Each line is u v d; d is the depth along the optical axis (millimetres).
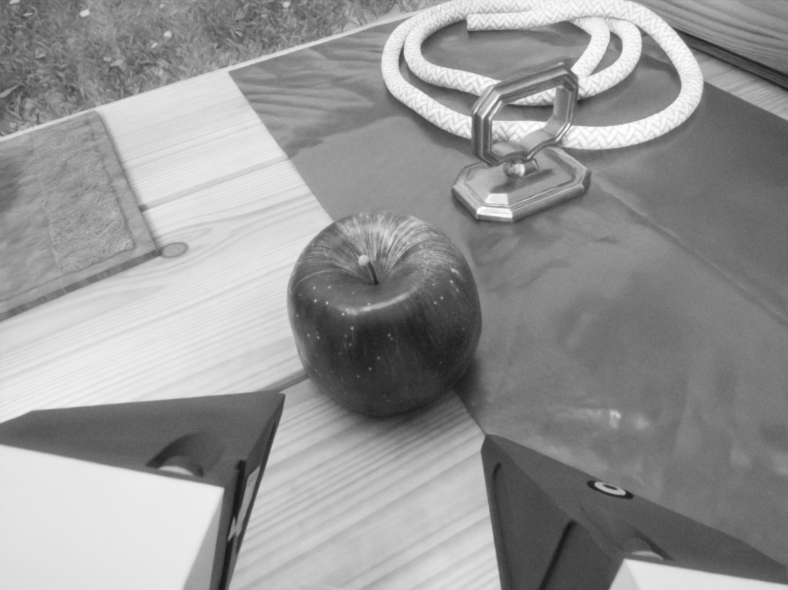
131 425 81
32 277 255
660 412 182
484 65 366
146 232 270
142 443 74
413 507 169
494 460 121
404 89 325
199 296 242
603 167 277
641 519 88
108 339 229
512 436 181
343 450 184
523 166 258
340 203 277
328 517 169
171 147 333
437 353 162
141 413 88
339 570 158
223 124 346
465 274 171
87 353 225
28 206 296
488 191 257
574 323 210
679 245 231
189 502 59
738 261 223
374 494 173
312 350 167
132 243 265
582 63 331
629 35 350
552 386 193
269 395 122
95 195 297
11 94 2134
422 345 159
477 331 180
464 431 185
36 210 293
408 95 320
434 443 183
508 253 240
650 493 164
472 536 161
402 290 159
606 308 214
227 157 319
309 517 170
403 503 170
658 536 81
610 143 279
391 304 156
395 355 158
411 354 159
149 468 66
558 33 390
